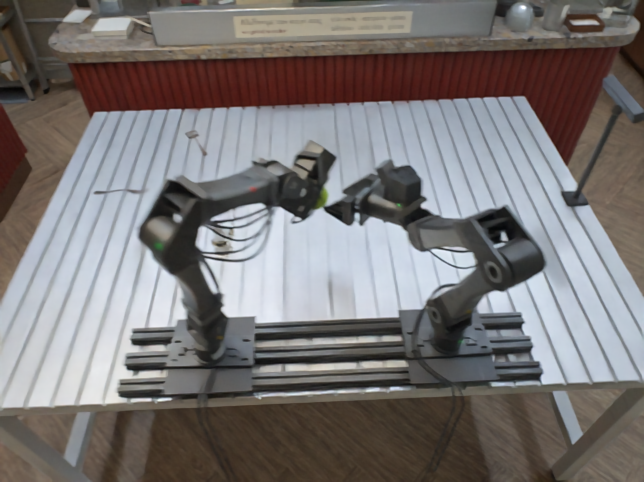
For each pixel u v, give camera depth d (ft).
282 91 6.314
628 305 3.976
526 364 3.527
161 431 5.855
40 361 3.733
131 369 3.654
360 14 5.593
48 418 5.989
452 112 5.884
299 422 5.897
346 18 5.622
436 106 5.977
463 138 5.530
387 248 4.489
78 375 3.645
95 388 3.572
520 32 5.871
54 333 3.942
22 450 4.153
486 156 5.304
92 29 6.147
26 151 9.064
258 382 3.472
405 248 4.432
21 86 11.231
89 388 3.573
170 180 2.631
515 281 2.510
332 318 3.988
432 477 5.450
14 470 5.585
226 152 5.438
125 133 5.719
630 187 8.607
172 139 5.622
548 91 6.417
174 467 5.574
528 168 5.155
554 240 4.463
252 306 4.035
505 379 3.537
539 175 5.076
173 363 3.527
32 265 4.379
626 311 3.933
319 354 3.613
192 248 2.693
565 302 4.003
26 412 3.623
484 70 6.175
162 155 5.423
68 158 9.470
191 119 5.888
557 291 4.079
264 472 5.519
